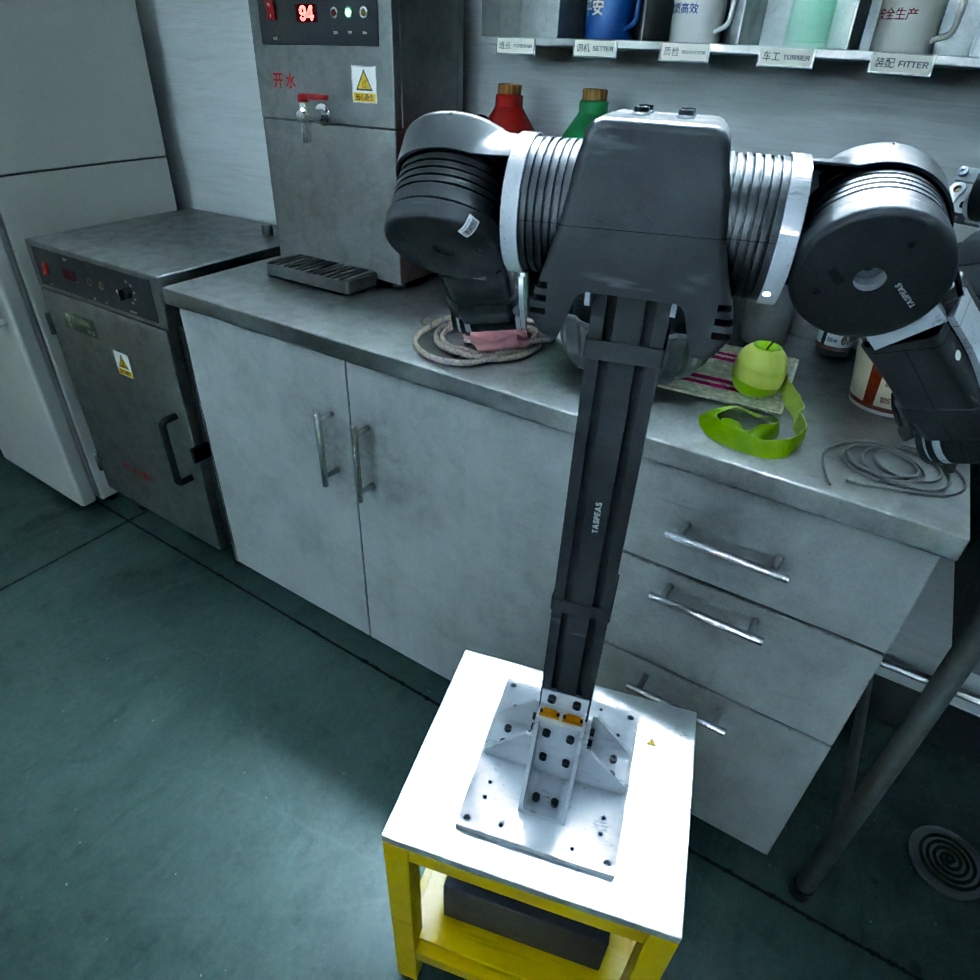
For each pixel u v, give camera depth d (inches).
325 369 46.56
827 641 34.36
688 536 36.16
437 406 42.15
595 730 33.68
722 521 34.53
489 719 36.35
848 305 17.18
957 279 17.14
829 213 16.03
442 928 38.57
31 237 64.46
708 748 43.06
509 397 37.52
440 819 31.45
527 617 47.02
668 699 42.99
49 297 64.78
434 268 21.61
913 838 49.60
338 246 54.01
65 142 64.09
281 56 48.24
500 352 40.63
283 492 57.42
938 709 33.07
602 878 29.36
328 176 51.14
